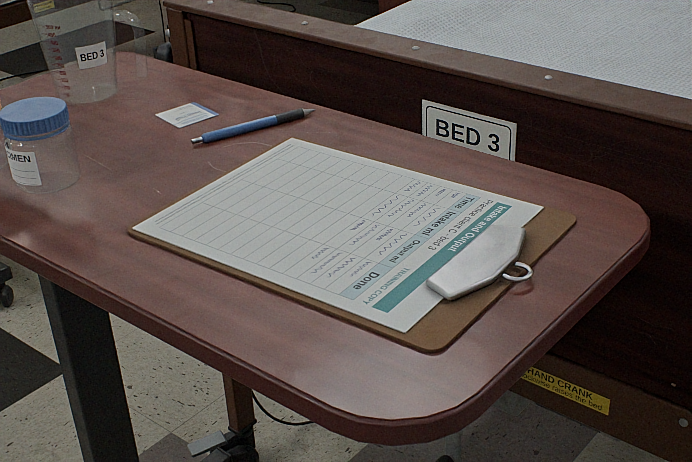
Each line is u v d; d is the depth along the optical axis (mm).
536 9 1505
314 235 792
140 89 1111
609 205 824
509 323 681
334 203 839
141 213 847
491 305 701
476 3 1486
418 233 787
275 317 699
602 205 824
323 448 1675
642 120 864
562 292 712
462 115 993
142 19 3904
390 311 692
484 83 960
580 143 917
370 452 1661
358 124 997
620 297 962
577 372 1036
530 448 1653
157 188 888
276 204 842
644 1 1525
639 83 1225
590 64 1293
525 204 822
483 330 675
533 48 1357
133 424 1751
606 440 1662
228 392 1535
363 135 972
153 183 898
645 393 990
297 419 1743
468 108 986
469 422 618
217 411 1772
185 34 1223
